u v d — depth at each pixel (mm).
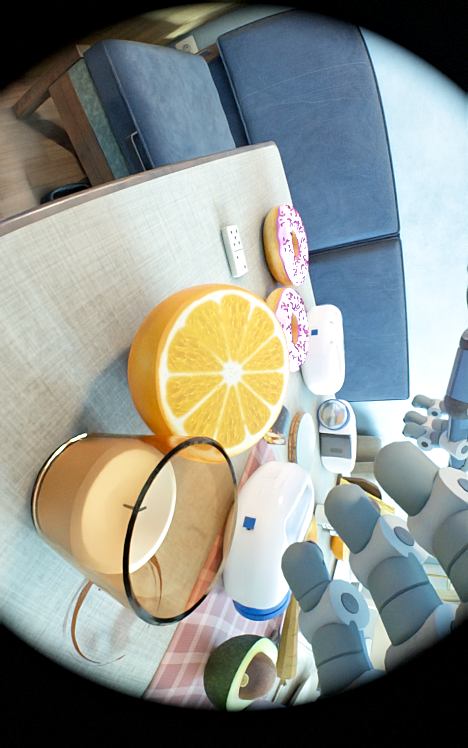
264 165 392
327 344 443
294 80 836
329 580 131
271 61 820
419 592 97
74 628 139
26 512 129
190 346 149
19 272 132
